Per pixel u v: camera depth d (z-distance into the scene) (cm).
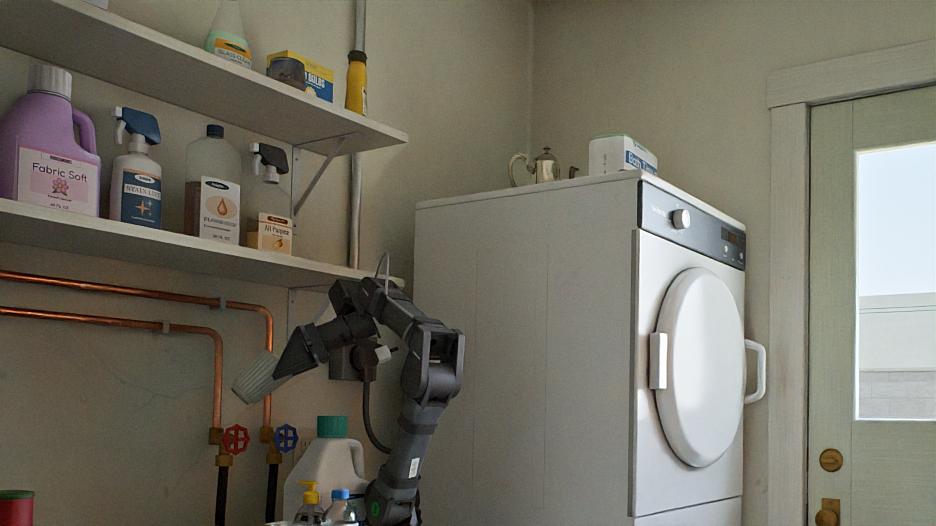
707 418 194.7
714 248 208.3
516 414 189.8
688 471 195.5
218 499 170.3
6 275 139.2
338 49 204.9
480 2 251.8
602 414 178.4
